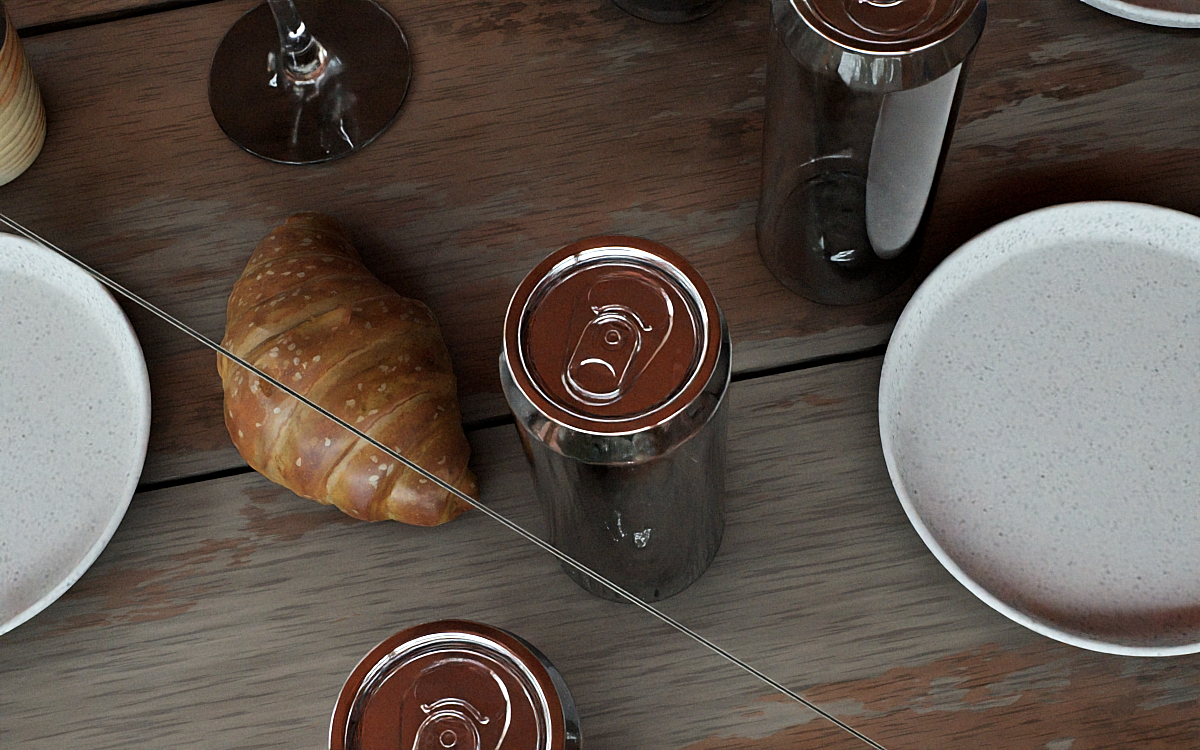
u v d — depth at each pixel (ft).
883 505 1.952
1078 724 1.840
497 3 2.262
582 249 1.475
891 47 1.533
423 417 1.904
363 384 1.886
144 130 2.224
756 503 1.964
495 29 2.246
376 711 1.344
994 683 1.864
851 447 1.982
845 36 1.541
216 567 1.981
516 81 2.212
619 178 2.145
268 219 2.159
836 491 1.962
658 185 2.137
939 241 2.079
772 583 1.925
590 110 2.187
